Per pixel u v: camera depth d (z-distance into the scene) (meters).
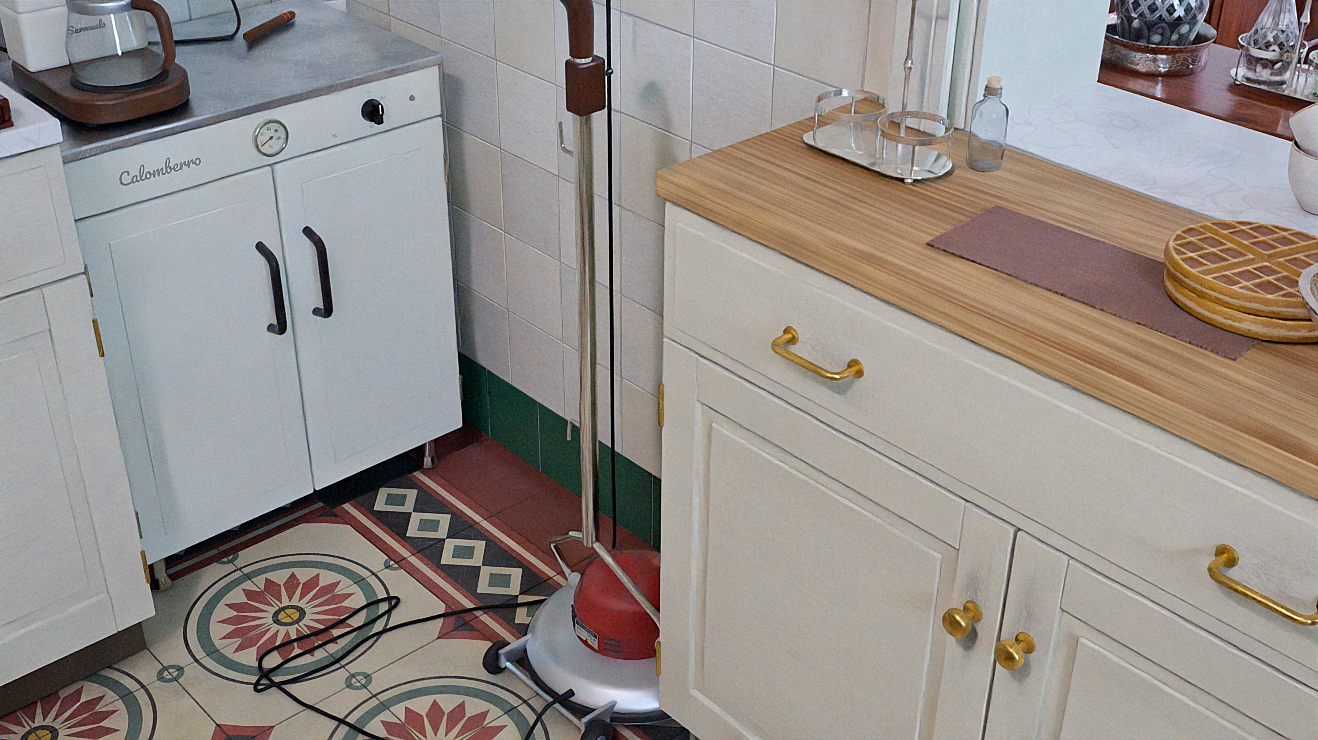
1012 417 1.387
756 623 1.812
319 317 2.363
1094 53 1.858
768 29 1.919
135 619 2.177
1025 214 1.552
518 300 2.579
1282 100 1.847
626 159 2.226
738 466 1.733
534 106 2.353
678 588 1.908
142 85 2.066
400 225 2.403
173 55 2.034
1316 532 1.191
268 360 2.328
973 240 1.489
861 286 1.463
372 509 2.618
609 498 2.577
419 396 2.571
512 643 2.232
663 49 2.081
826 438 1.597
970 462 1.446
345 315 2.397
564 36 2.237
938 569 1.543
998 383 1.386
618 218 2.289
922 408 1.470
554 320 2.517
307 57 2.301
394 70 2.277
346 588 2.432
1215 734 1.345
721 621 1.866
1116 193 1.600
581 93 1.755
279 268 2.225
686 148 2.116
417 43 2.542
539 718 2.115
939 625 1.578
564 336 2.511
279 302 2.246
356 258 2.368
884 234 1.507
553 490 2.673
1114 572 1.364
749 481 1.728
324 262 2.274
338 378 2.436
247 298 2.258
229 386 2.297
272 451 2.401
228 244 2.200
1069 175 1.640
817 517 1.658
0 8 2.108
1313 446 1.183
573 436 2.596
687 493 1.822
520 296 2.570
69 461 2.014
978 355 1.398
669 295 1.716
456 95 2.507
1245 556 1.248
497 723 2.173
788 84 1.925
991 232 1.505
